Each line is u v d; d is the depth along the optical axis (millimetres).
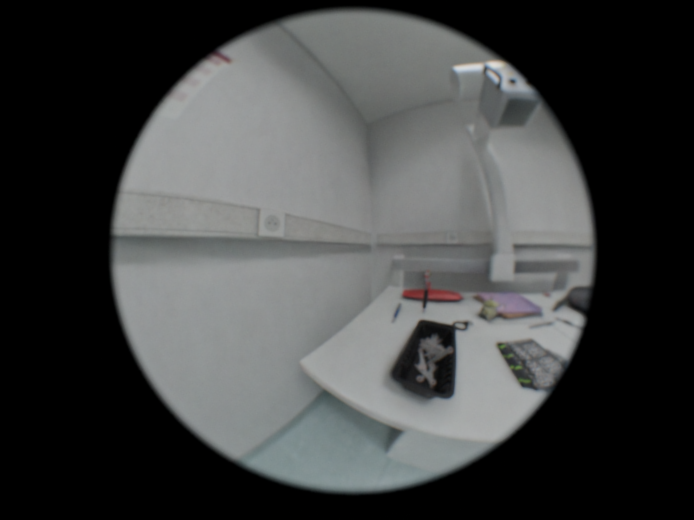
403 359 163
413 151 835
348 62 361
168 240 112
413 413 83
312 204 517
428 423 62
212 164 176
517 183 398
